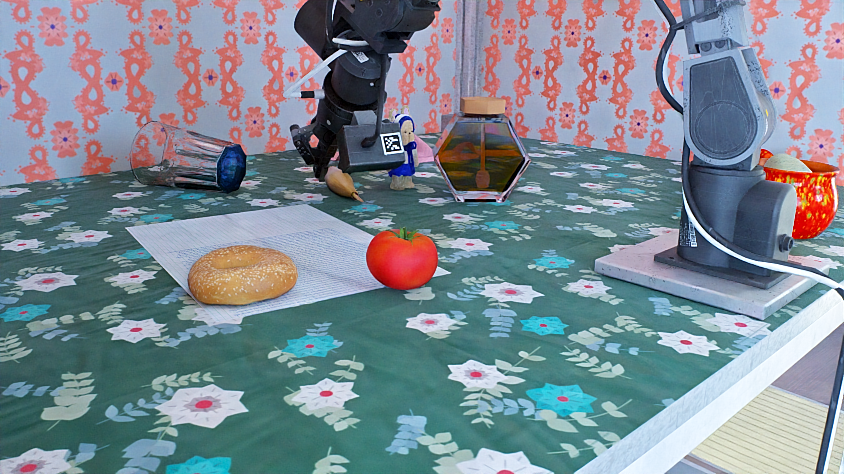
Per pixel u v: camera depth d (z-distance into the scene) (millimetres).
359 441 369
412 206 861
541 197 920
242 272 543
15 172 944
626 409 405
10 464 342
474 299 568
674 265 614
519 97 1426
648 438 399
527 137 1429
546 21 1347
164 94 1065
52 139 968
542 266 650
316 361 457
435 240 724
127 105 1030
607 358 468
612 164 1161
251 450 359
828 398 2001
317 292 576
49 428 374
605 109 1290
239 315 527
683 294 575
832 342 2373
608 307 555
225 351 469
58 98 962
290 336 494
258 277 542
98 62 989
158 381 427
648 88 1222
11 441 361
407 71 1394
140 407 397
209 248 684
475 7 1431
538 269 642
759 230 573
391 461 352
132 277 603
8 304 539
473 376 441
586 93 1313
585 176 1059
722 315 543
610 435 378
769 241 569
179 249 680
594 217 825
